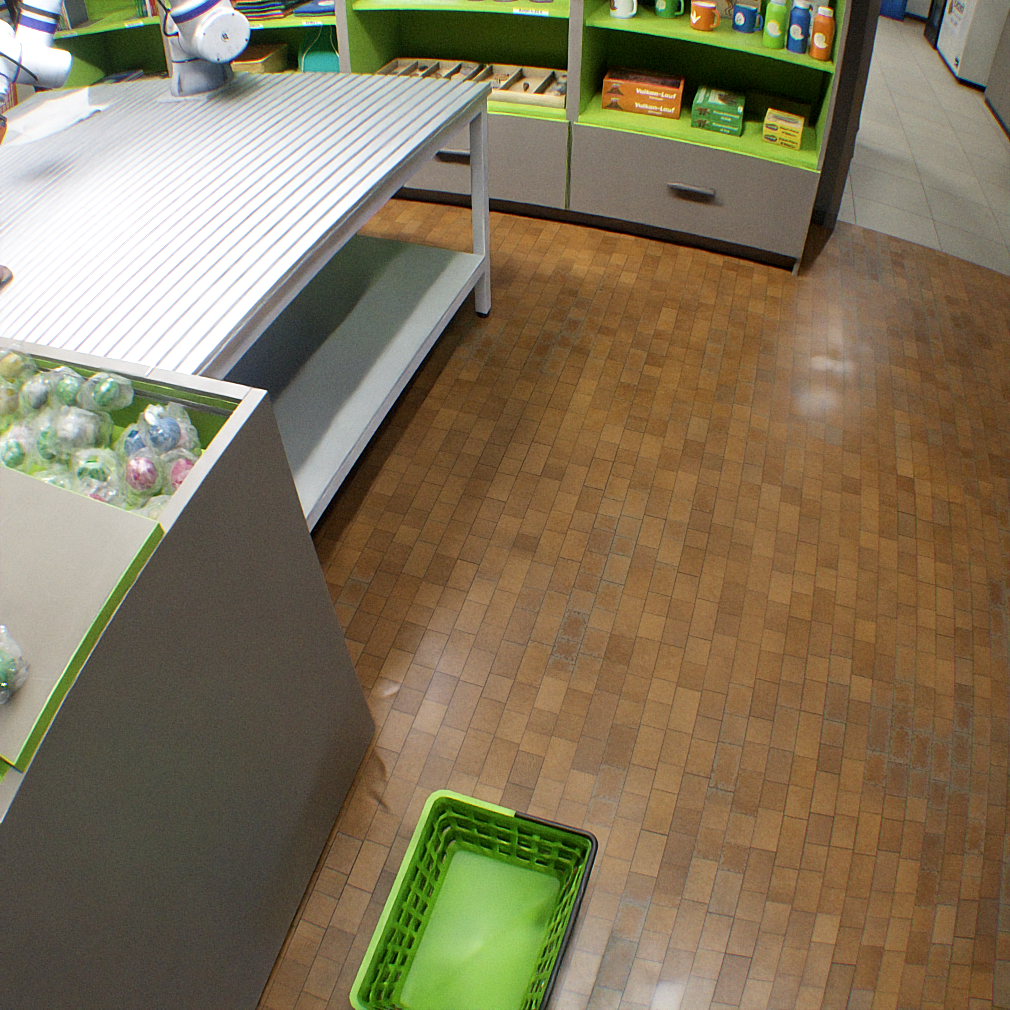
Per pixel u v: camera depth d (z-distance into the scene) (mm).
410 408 2139
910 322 2465
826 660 1639
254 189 1469
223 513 817
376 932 1054
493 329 2365
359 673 1622
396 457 2021
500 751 1515
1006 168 3598
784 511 1914
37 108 2093
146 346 1137
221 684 885
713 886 1327
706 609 1730
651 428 2096
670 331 2371
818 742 1513
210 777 892
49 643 613
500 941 1223
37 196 1570
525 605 1737
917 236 2883
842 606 1730
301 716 1143
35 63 1384
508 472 1990
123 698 689
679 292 2510
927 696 1568
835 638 1675
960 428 2127
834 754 1493
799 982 1183
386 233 2743
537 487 1958
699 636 1685
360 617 1712
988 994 1111
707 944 1251
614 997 1191
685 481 1975
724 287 2538
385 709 1570
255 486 873
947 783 1427
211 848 917
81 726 625
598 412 2133
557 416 2121
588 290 2505
